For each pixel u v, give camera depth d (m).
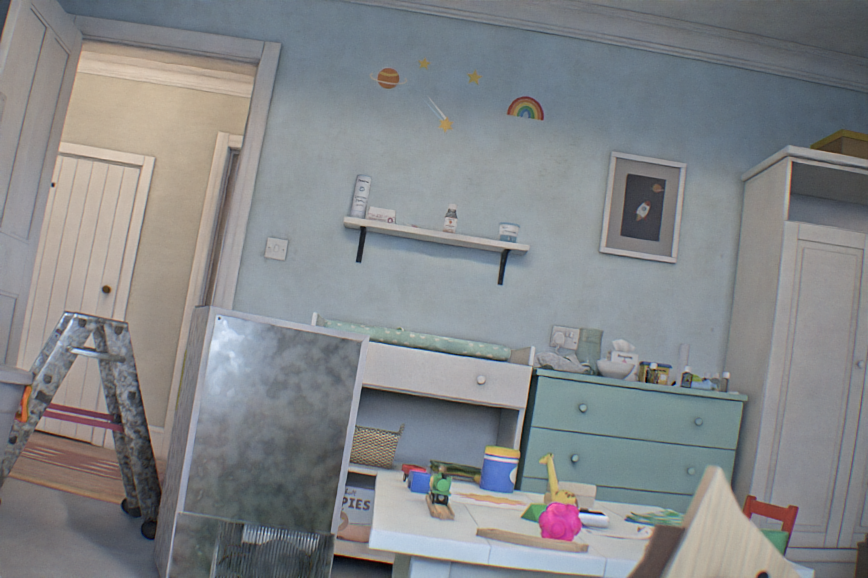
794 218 4.410
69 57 4.477
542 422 3.793
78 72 6.725
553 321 4.355
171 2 4.658
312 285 4.389
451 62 4.595
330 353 3.041
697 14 4.396
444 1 4.630
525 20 4.618
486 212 4.454
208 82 6.687
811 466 3.647
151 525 3.541
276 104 4.555
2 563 2.648
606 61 4.596
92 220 6.518
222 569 3.004
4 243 3.992
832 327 3.761
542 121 4.538
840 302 3.782
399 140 4.521
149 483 3.613
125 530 3.630
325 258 4.414
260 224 4.444
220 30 4.628
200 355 2.957
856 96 4.565
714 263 4.404
